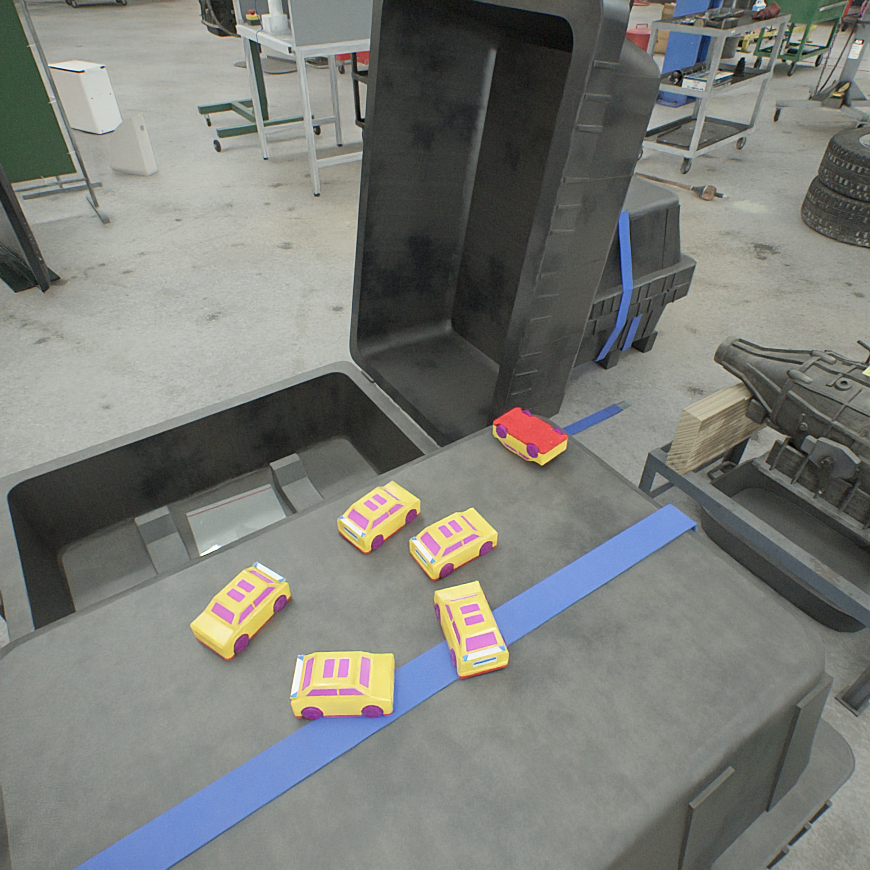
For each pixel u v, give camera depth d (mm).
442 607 769
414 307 2057
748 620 792
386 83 1628
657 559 864
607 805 631
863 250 3563
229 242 3650
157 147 5005
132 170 4522
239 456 1997
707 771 664
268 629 781
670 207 2319
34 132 3609
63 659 751
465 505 940
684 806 656
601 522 915
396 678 729
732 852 821
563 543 885
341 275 3337
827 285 3247
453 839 608
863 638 1708
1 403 2490
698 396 2529
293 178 4478
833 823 1370
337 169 4627
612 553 868
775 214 3968
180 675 735
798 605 1765
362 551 868
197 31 9152
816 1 6420
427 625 785
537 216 1259
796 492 1577
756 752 726
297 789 642
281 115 5746
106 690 722
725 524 2009
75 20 9800
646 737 682
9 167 3632
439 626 784
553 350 1556
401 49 1602
